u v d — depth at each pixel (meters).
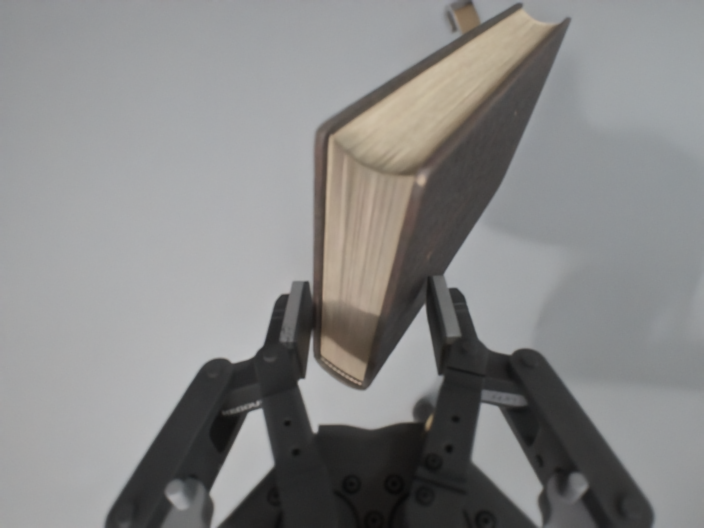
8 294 0.402
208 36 0.364
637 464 0.390
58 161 0.383
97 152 0.381
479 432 0.393
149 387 0.405
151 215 0.385
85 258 0.393
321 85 0.364
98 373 0.406
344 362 0.182
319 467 0.093
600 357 0.379
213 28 0.363
